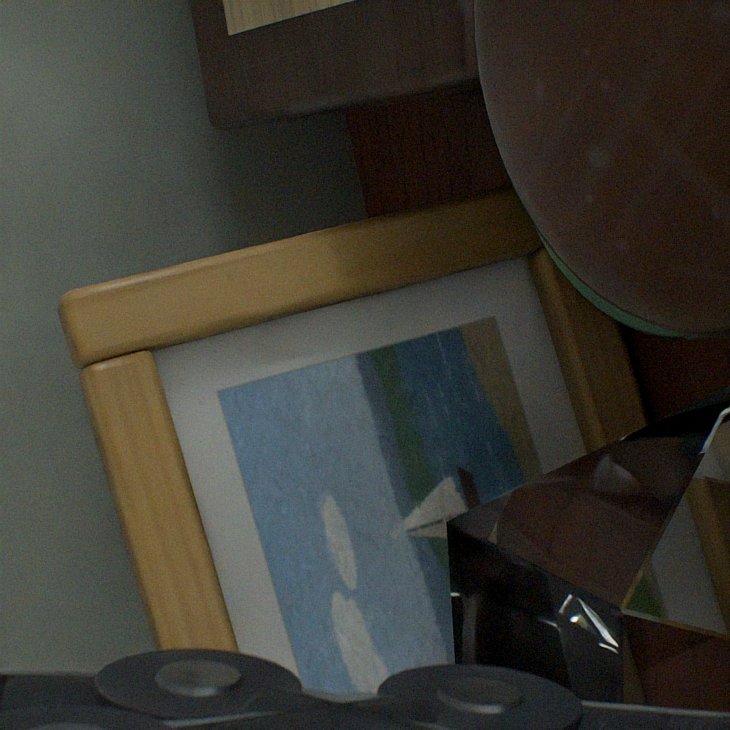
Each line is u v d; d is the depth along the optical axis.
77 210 0.582
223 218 0.611
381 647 0.482
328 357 0.491
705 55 0.176
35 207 0.574
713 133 0.177
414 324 0.501
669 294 0.187
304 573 0.478
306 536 0.480
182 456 0.467
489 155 0.554
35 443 0.567
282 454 0.482
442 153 0.573
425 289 0.504
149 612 0.460
